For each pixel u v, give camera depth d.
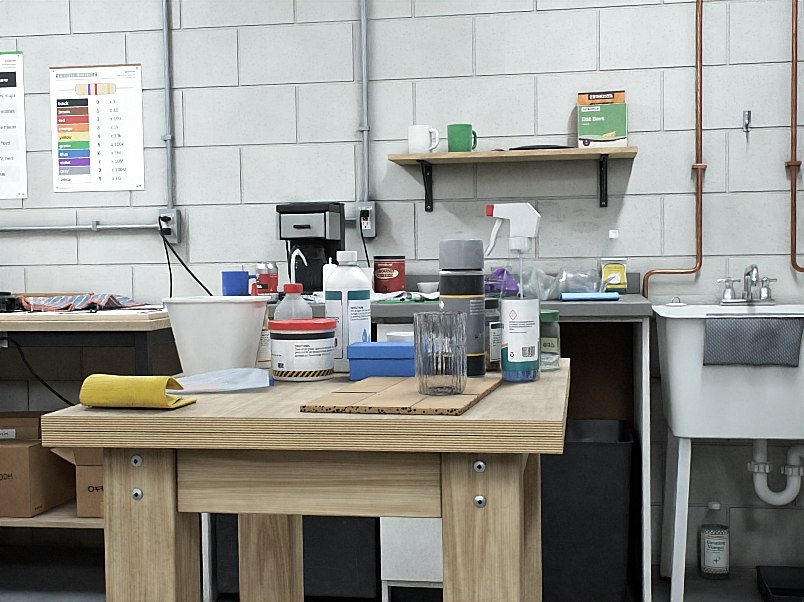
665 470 3.476
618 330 3.611
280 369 1.583
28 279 3.960
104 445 1.267
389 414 1.243
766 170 3.523
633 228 3.600
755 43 3.511
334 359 1.689
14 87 3.930
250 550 1.833
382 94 3.716
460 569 1.256
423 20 3.681
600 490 3.127
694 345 3.006
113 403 1.310
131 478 1.317
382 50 3.709
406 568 3.146
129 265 3.898
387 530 3.150
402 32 3.695
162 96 3.844
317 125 3.758
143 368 3.199
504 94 3.648
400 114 3.709
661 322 3.211
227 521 3.257
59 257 3.937
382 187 3.731
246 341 1.612
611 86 3.590
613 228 3.610
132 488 1.317
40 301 3.551
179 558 1.329
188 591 1.358
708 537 3.473
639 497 3.278
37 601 3.362
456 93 3.674
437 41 3.677
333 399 1.318
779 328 2.950
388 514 1.277
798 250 3.519
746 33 3.514
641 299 3.150
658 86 3.566
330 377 1.602
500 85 3.649
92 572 3.657
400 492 1.273
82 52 3.885
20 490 3.385
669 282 3.589
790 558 3.568
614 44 3.582
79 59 3.888
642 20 3.564
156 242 3.874
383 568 3.157
